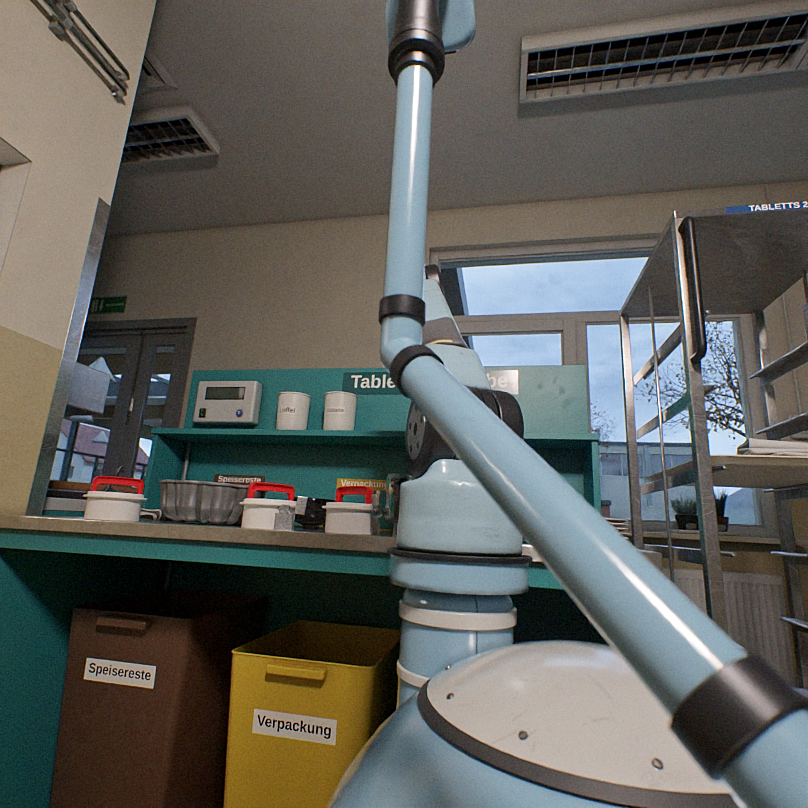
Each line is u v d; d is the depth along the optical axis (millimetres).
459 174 3099
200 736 1244
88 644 1221
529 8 2090
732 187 3073
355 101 2601
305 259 3585
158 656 1178
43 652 1245
